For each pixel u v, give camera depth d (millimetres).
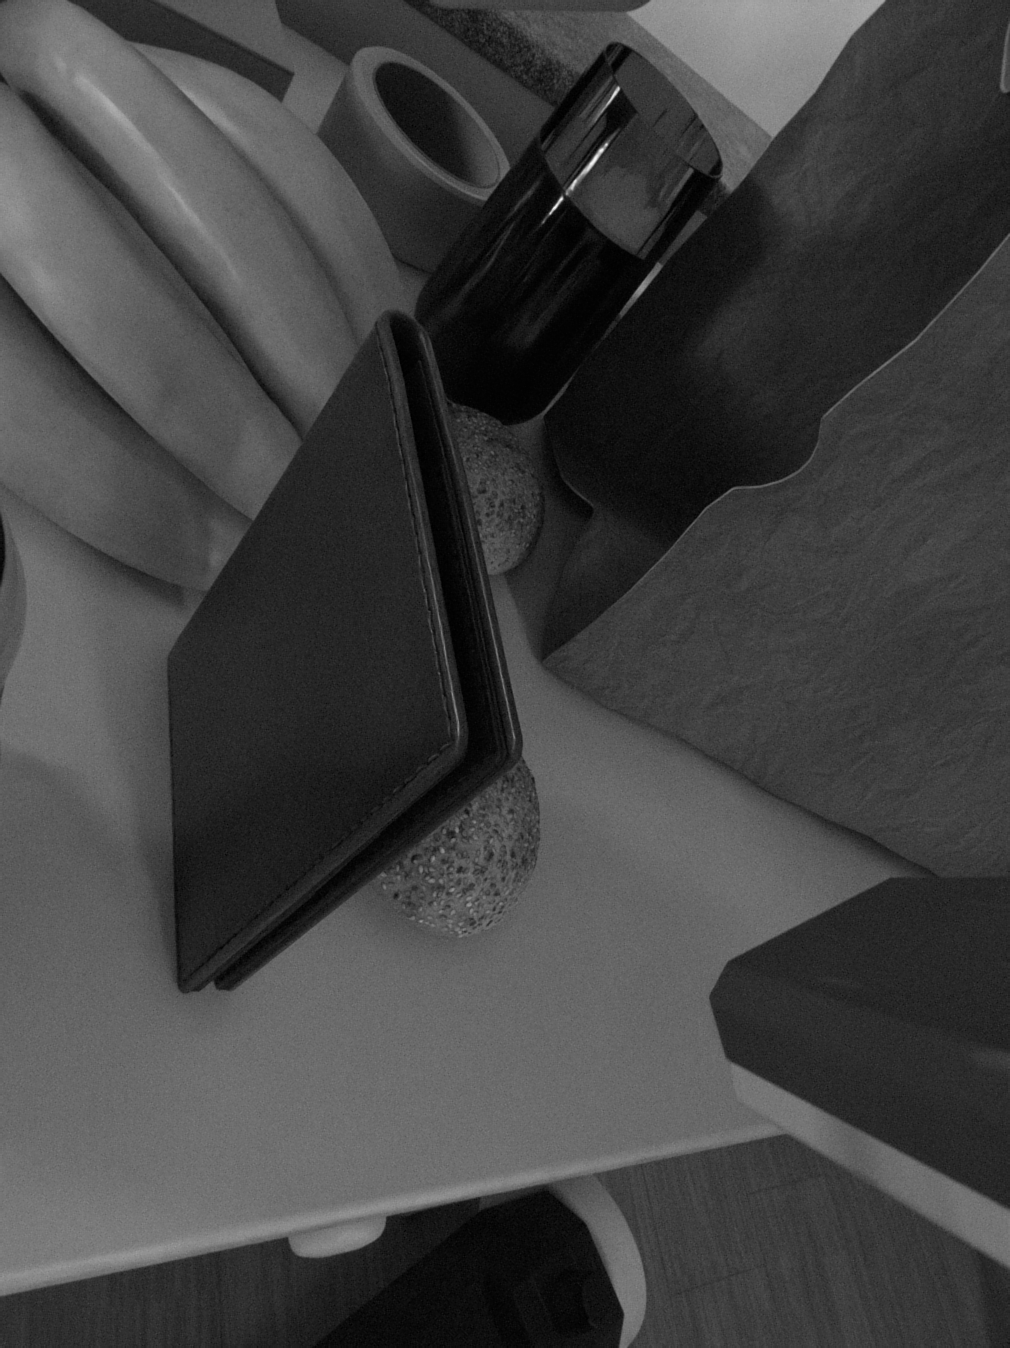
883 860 499
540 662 399
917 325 451
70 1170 213
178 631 296
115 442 270
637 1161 316
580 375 472
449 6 70
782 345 456
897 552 346
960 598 363
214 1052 244
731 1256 1269
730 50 1188
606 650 384
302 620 214
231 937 221
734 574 353
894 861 506
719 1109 345
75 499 267
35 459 261
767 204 411
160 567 286
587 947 341
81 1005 230
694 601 365
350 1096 261
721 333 453
